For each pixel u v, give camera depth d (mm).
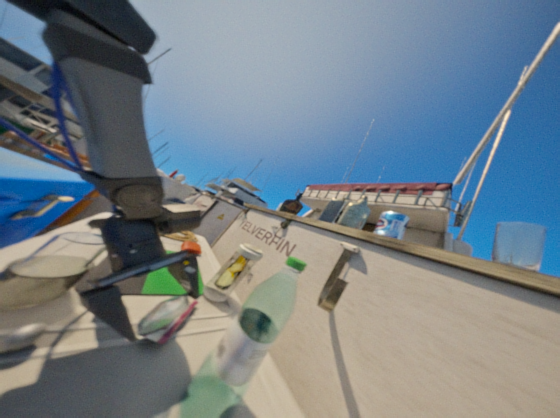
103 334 197
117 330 161
